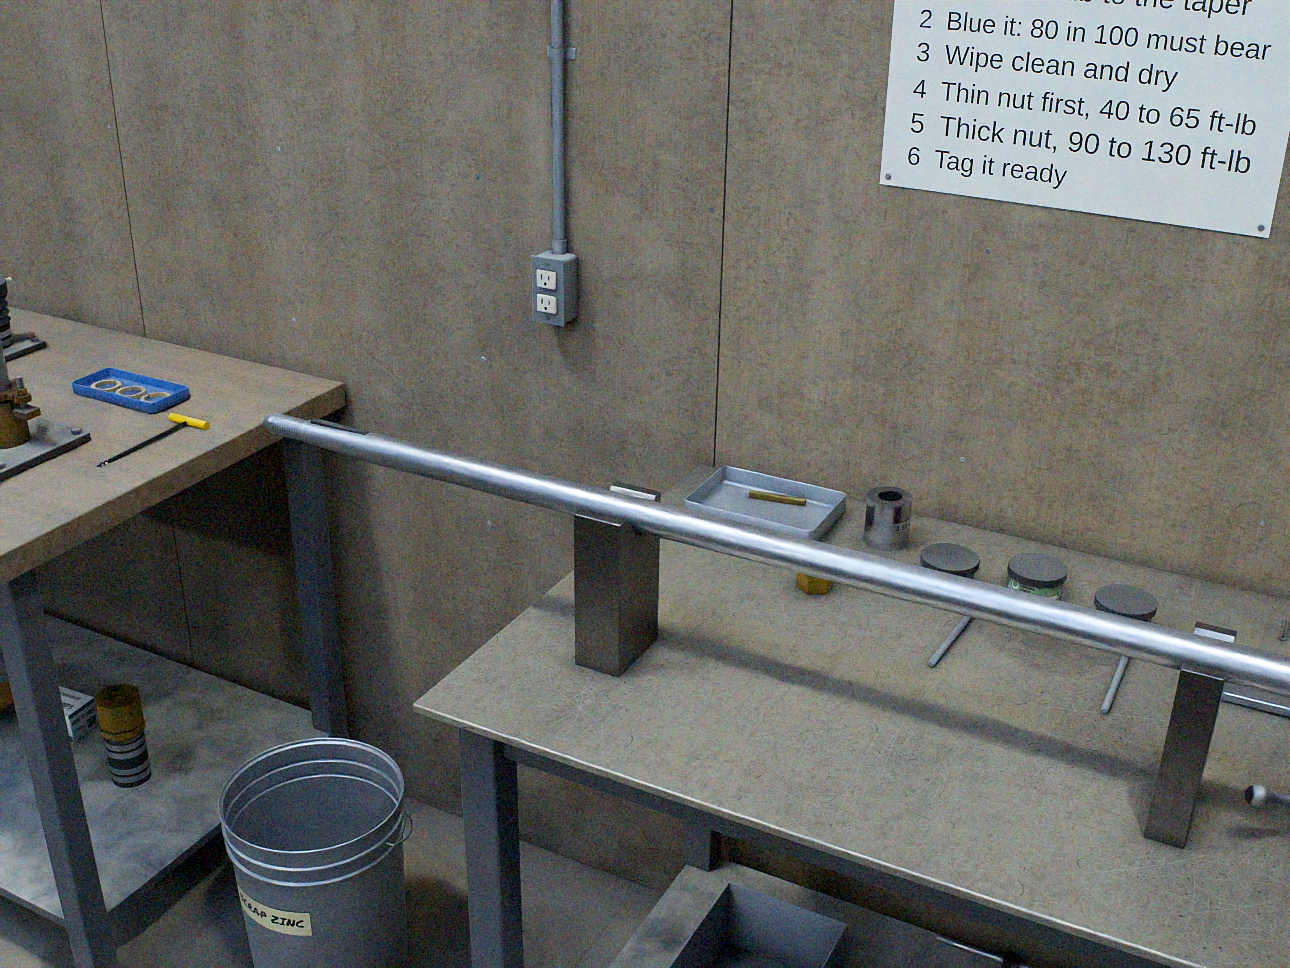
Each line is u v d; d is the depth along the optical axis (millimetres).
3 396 2110
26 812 2485
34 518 1968
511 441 2347
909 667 1656
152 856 2388
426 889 2589
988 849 1361
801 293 1992
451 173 2197
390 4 2130
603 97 2021
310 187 2343
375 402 2459
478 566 2493
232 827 2288
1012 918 1364
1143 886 1313
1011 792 1443
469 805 1646
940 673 1646
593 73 2013
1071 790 1446
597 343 2190
